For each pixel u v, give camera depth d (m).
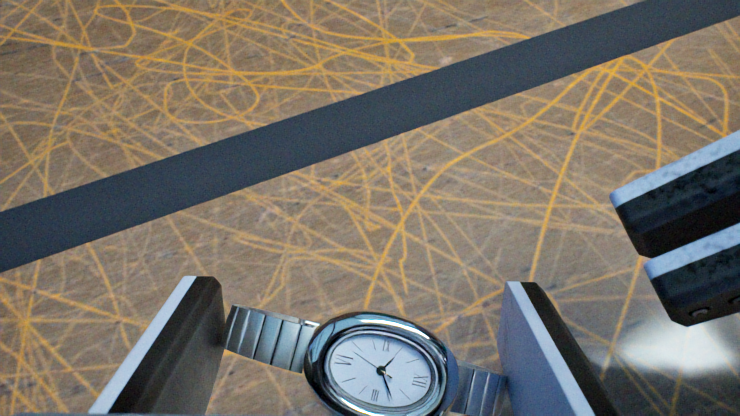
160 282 0.247
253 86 0.305
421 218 0.262
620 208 0.105
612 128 0.286
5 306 0.243
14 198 0.271
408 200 0.267
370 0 0.338
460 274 0.247
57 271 0.251
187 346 0.112
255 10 0.335
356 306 0.240
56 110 0.298
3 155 0.284
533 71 0.307
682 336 0.232
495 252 0.252
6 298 0.245
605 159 0.277
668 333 0.232
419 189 0.270
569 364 0.105
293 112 0.295
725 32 0.319
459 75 0.306
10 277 0.250
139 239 0.258
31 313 0.241
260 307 0.241
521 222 0.260
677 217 0.100
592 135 0.284
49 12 0.337
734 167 0.095
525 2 0.335
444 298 0.242
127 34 0.326
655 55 0.311
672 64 0.308
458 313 0.238
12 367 0.230
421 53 0.315
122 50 0.320
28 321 0.239
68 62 0.316
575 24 0.325
